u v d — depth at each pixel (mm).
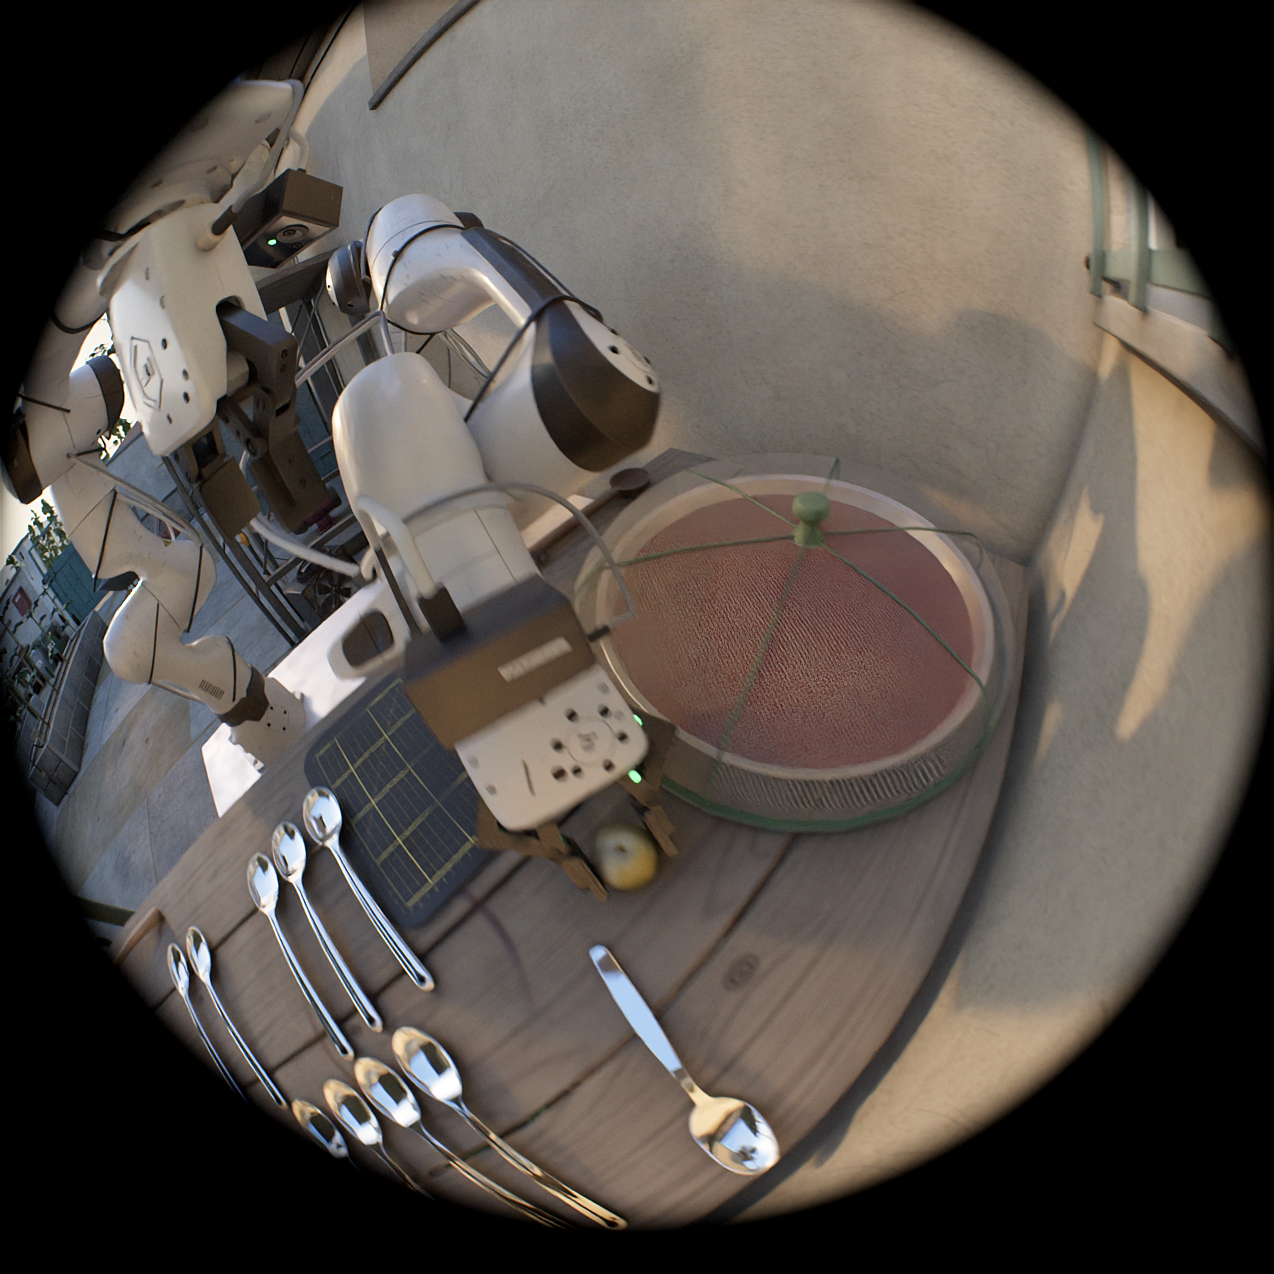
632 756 236
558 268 683
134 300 61
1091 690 184
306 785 324
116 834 755
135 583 2918
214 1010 116
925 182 262
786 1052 146
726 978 195
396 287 278
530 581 175
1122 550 185
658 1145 102
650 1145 103
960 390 406
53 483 163
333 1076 114
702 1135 104
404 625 196
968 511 490
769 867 247
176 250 60
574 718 226
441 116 510
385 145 641
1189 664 82
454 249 254
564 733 223
